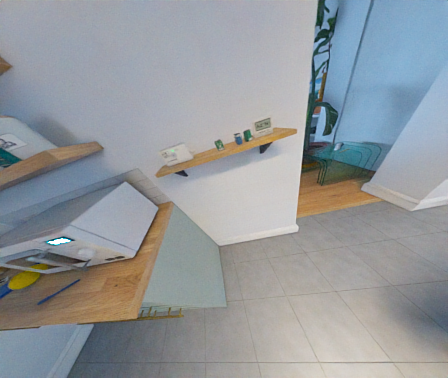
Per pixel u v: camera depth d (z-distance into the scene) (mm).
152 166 616
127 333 951
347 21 1175
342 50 1298
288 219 1047
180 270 590
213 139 538
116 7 300
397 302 679
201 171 653
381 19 995
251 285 952
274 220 1046
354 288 772
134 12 306
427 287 688
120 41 337
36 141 395
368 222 1056
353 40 1192
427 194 909
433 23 815
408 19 890
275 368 632
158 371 747
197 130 508
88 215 388
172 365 749
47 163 373
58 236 328
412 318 626
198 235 960
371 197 1236
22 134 373
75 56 351
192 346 787
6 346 730
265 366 646
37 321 390
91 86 397
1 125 346
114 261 502
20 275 529
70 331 959
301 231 1177
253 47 357
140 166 612
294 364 625
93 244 372
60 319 371
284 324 742
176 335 853
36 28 315
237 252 1207
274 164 646
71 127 476
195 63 374
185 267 636
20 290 539
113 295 380
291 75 404
